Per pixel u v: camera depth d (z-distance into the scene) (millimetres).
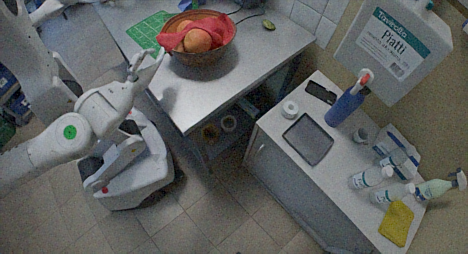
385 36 334
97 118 329
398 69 351
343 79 797
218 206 1263
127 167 1059
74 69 1796
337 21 641
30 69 327
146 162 1004
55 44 2044
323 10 658
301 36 746
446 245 347
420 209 566
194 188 1313
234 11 808
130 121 928
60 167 1292
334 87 832
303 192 809
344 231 754
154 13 799
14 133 1373
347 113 624
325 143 701
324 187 629
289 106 745
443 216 456
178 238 1148
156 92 592
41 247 941
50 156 261
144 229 1158
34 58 320
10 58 259
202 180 1341
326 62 820
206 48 534
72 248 1004
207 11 649
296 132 718
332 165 666
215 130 1217
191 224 1198
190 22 592
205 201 1275
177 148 1440
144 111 1572
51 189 1194
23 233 951
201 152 838
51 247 965
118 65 1809
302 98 794
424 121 537
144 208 1224
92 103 328
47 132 262
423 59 281
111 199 942
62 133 276
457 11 252
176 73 629
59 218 1095
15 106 1273
